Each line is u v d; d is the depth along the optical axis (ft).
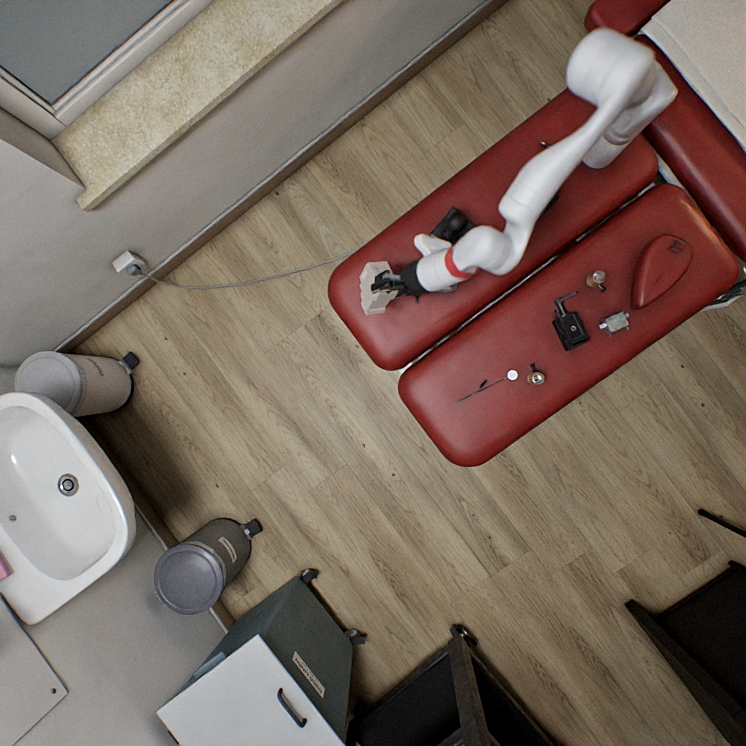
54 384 5.994
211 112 4.929
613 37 2.512
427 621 7.042
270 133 5.866
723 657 5.522
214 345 7.153
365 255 4.839
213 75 4.608
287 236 7.012
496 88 6.712
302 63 5.164
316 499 7.111
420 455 6.968
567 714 6.929
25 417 4.807
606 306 4.649
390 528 7.039
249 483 7.182
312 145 6.646
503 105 6.712
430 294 4.780
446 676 6.404
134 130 4.687
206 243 7.095
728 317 6.575
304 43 4.928
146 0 4.265
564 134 4.633
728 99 4.433
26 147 4.089
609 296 4.645
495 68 6.704
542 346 4.710
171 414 7.241
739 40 4.408
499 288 4.781
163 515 7.305
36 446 4.933
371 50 5.729
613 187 4.621
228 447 7.189
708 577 6.711
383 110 6.843
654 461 6.715
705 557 6.705
